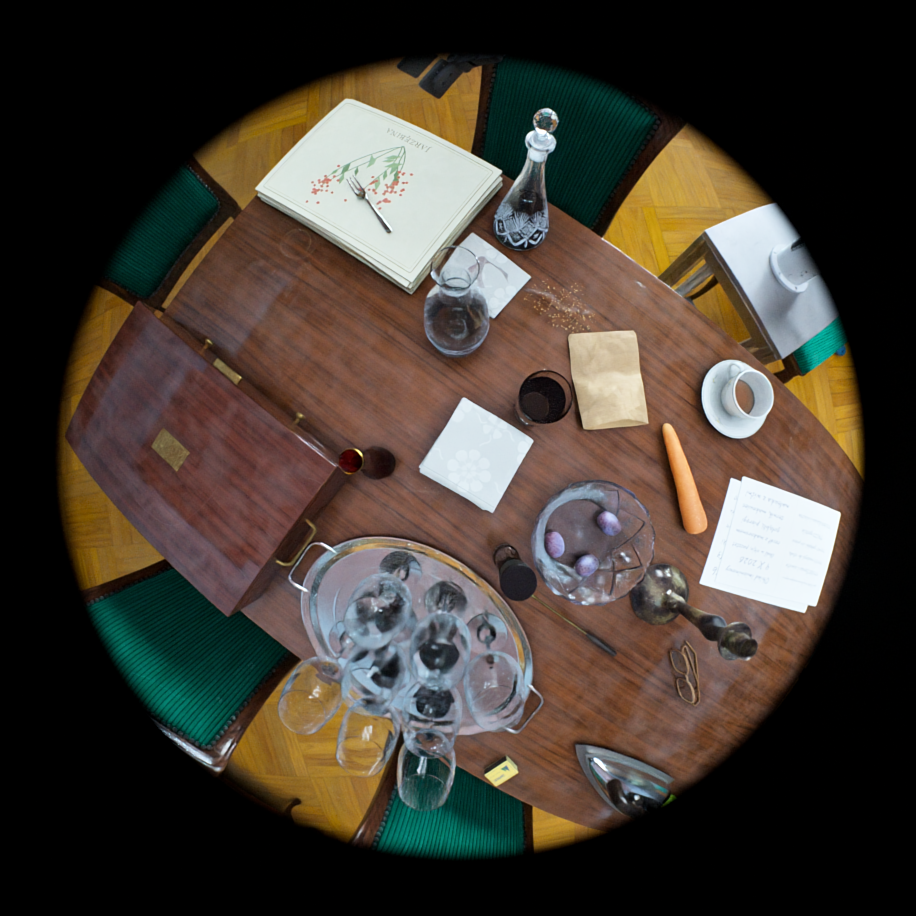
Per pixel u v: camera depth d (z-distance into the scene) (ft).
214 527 1.735
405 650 2.025
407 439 2.081
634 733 2.008
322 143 2.036
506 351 2.097
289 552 1.991
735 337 4.642
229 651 2.184
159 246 2.532
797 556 2.034
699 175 4.740
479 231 2.125
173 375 1.765
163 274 2.746
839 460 2.061
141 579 2.186
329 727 4.481
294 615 2.048
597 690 2.022
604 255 2.116
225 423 1.754
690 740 2.001
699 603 2.036
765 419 2.074
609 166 2.135
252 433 1.751
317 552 2.061
